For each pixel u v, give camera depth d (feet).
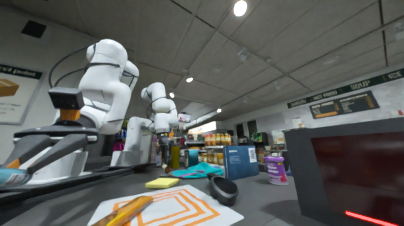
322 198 0.573
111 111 1.096
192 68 7.658
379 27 5.331
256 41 5.834
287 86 10.233
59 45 4.672
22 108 3.711
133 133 2.174
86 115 0.920
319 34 5.556
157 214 0.642
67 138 0.706
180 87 9.956
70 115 0.816
